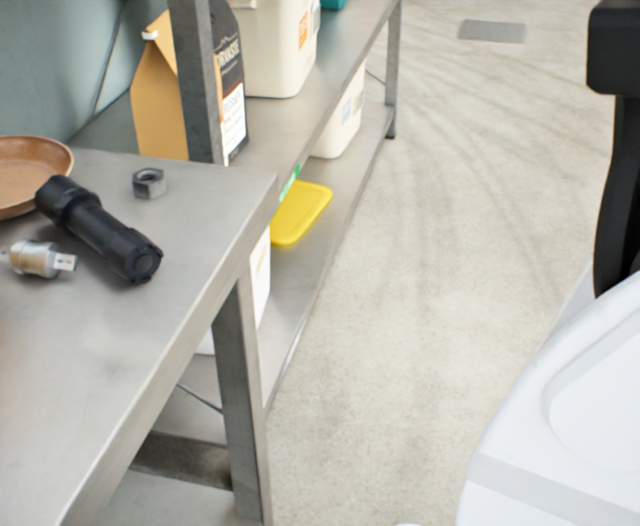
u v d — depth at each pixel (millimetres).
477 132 2521
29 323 561
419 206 2147
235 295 778
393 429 1481
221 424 1338
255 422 907
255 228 696
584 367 295
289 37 1468
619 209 299
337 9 2007
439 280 1868
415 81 2871
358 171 2071
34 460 458
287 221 1856
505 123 2575
